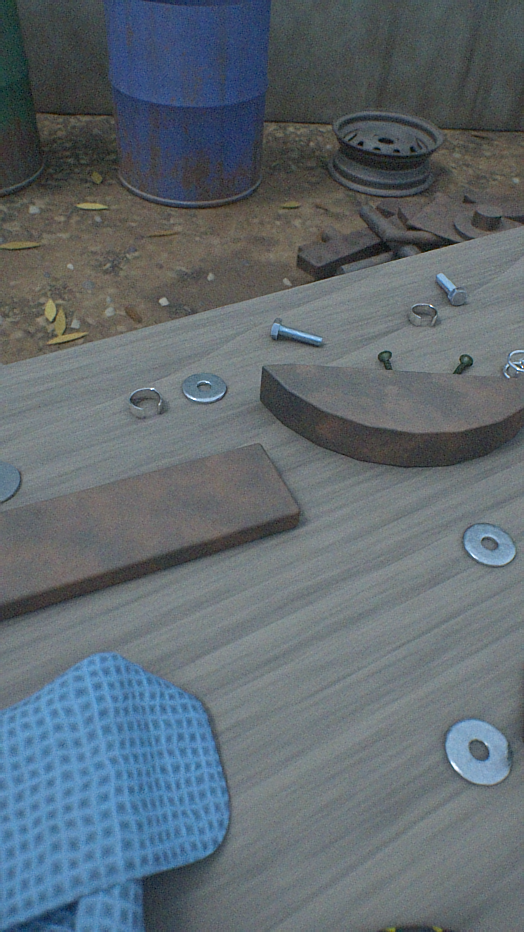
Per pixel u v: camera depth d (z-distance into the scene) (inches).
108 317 65.50
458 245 23.16
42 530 13.27
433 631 12.97
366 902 9.87
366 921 9.71
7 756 9.38
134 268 71.65
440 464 15.87
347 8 90.86
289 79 96.71
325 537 14.33
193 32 67.86
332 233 75.50
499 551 14.21
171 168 77.73
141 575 13.34
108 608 12.86
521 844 10.53
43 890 8.57
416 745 11.47
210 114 73.85
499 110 101.77
